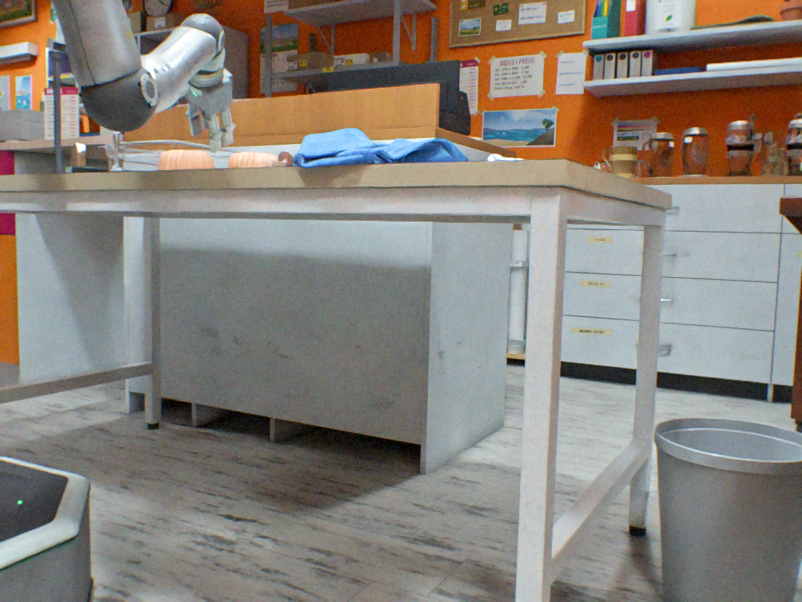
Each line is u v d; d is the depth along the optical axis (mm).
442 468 2006
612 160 3212
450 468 2008
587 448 2226
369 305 2000
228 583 1326
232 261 2228
